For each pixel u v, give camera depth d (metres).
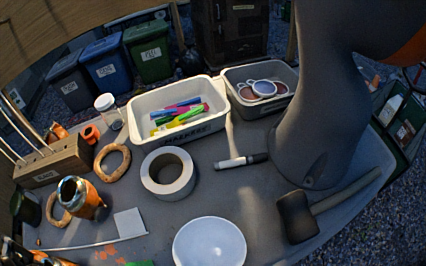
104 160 0.451
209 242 0.293
